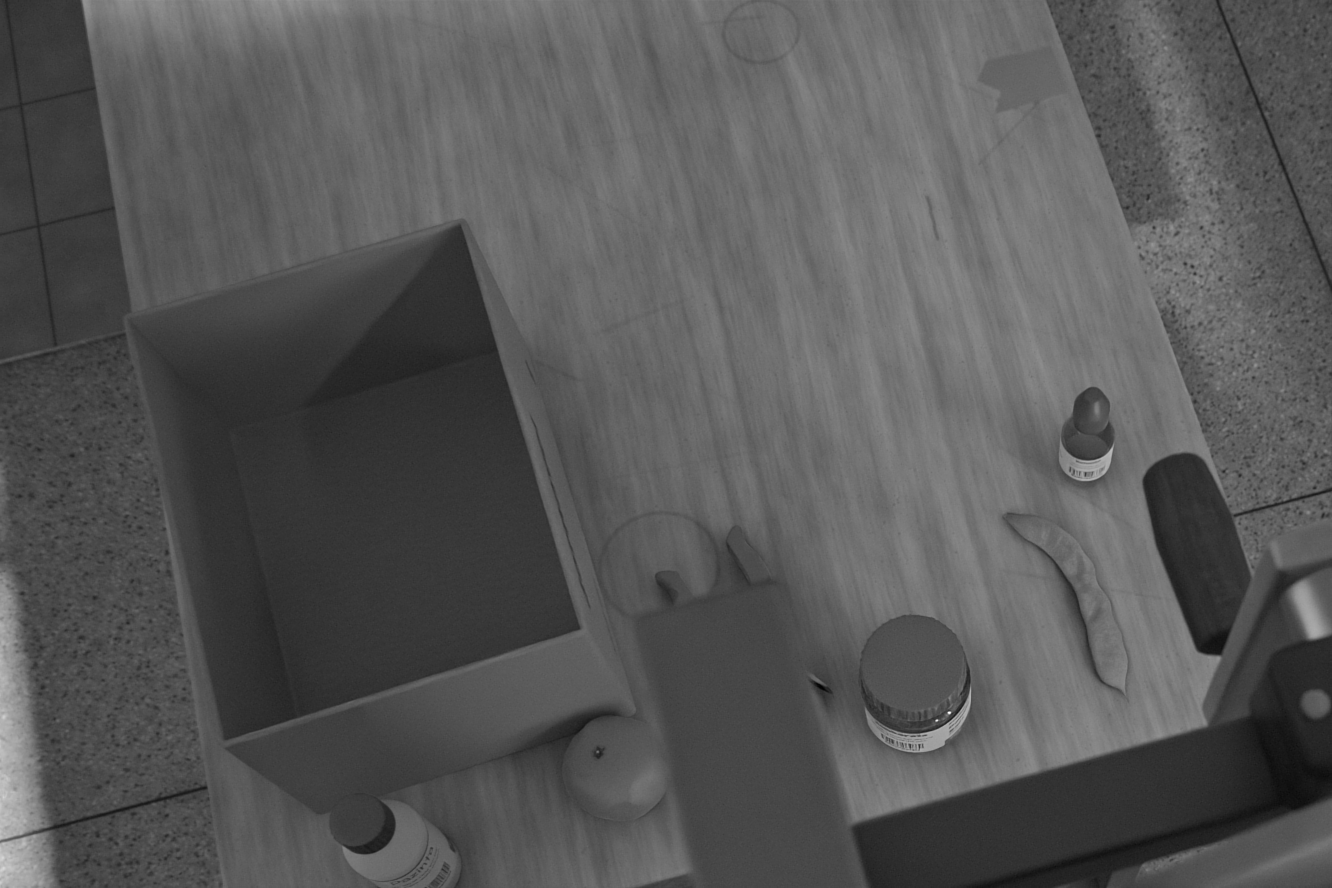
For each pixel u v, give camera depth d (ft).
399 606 3.713
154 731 6.614
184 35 4.171
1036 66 4.138
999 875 1.563
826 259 3.982
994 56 4.149
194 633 3.182
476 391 3.867
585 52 4.154
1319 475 6.928
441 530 3.766
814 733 0.982
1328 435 6.981
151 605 6.770
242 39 4.167
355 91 4.122
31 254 7.229
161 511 6.890
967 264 3.977
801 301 3.949
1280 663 1.479
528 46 4.160
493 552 3.750
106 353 7.103
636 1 4.198
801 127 4.090
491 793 3.601
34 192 7.319
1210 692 1.896
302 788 3.417
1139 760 1.594
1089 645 3.680
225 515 3.593
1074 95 4.115
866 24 4.177
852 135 4.083
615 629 3.710
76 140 7.397
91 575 6.808
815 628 3.710
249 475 3.806
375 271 3.495
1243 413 7.012
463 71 4.139
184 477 3.399
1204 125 7.424
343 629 3.697
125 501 6.904
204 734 3.641
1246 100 7.462
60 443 6.981
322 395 3.826
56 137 7.401
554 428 3.854
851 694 3.665
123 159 4.066
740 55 4.151
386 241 3.430
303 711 3.642
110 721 6.627
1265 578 1.557
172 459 3.361
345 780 3.453
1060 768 1.594
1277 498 6.898
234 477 3.755
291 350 3.642
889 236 4.000
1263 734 1.561
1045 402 3.871
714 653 0.996
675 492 3.806
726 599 1.006
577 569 3.352
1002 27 4.174
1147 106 7.454
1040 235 4.000
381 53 4.155
